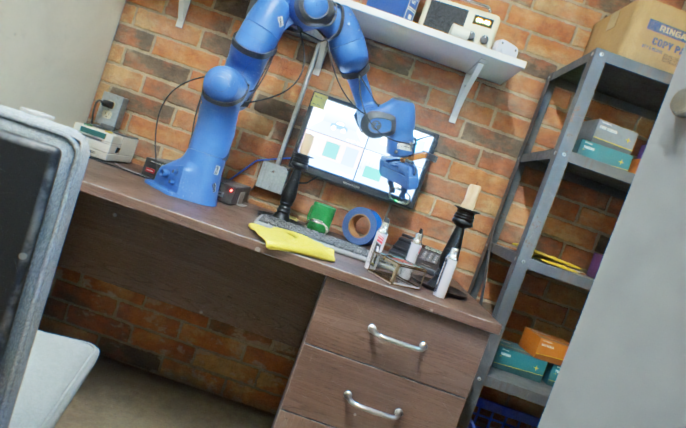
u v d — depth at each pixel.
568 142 1.442
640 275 0.260
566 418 0.276
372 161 1.735
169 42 1.806
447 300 1.216
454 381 1.162
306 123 1.731
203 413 1.723
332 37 1.424
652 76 1.432
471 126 1.809
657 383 0.232
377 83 1.805
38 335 0.942
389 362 1.162
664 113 0.280
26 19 1.363
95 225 1.678
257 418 1.810
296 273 1.678
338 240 1.445
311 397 1.169
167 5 1.799
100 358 1.848
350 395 1.156
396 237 1.834
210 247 1.677
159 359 1.870
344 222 1.708
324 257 1.165
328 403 1.169
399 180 1.595
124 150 1.671
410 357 1.161
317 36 1.754
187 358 1.868
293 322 1.687
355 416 1.170
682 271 0.238
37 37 1.427
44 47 1.470
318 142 1.733
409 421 1.169
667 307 0.240
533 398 1.487
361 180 1.739
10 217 0.487
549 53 1.791
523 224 1.826
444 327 1.156
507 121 1.806
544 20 1.785
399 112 1.527
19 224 0.490
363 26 1.675
